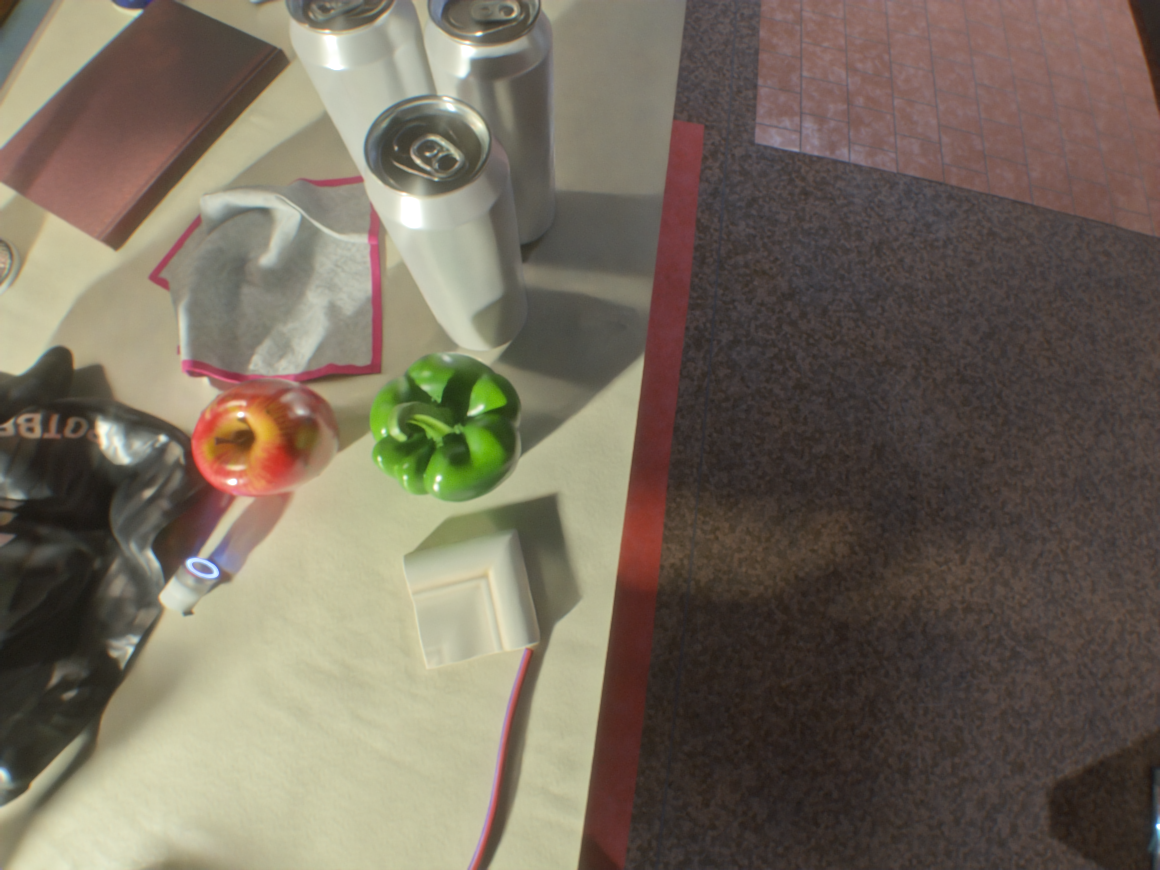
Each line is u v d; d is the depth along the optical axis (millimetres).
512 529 305
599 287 356
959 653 1037
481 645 292
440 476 234
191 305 298
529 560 312
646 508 1065
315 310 337
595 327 349
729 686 995
